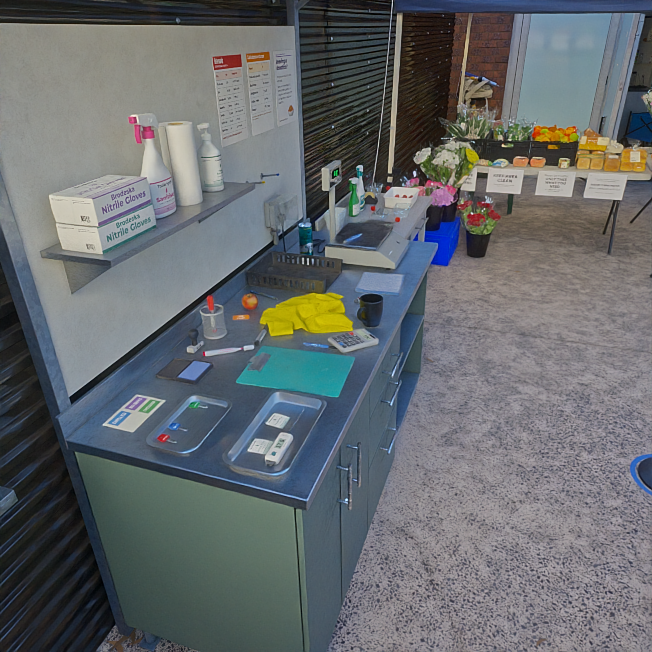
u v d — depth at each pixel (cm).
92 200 122.2
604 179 465.5
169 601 166.8
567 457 265.3
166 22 174.9
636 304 408.9
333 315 198.1
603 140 481.3
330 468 147.1
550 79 700.8
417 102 572.8
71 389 146.8
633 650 184.1
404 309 209.4
